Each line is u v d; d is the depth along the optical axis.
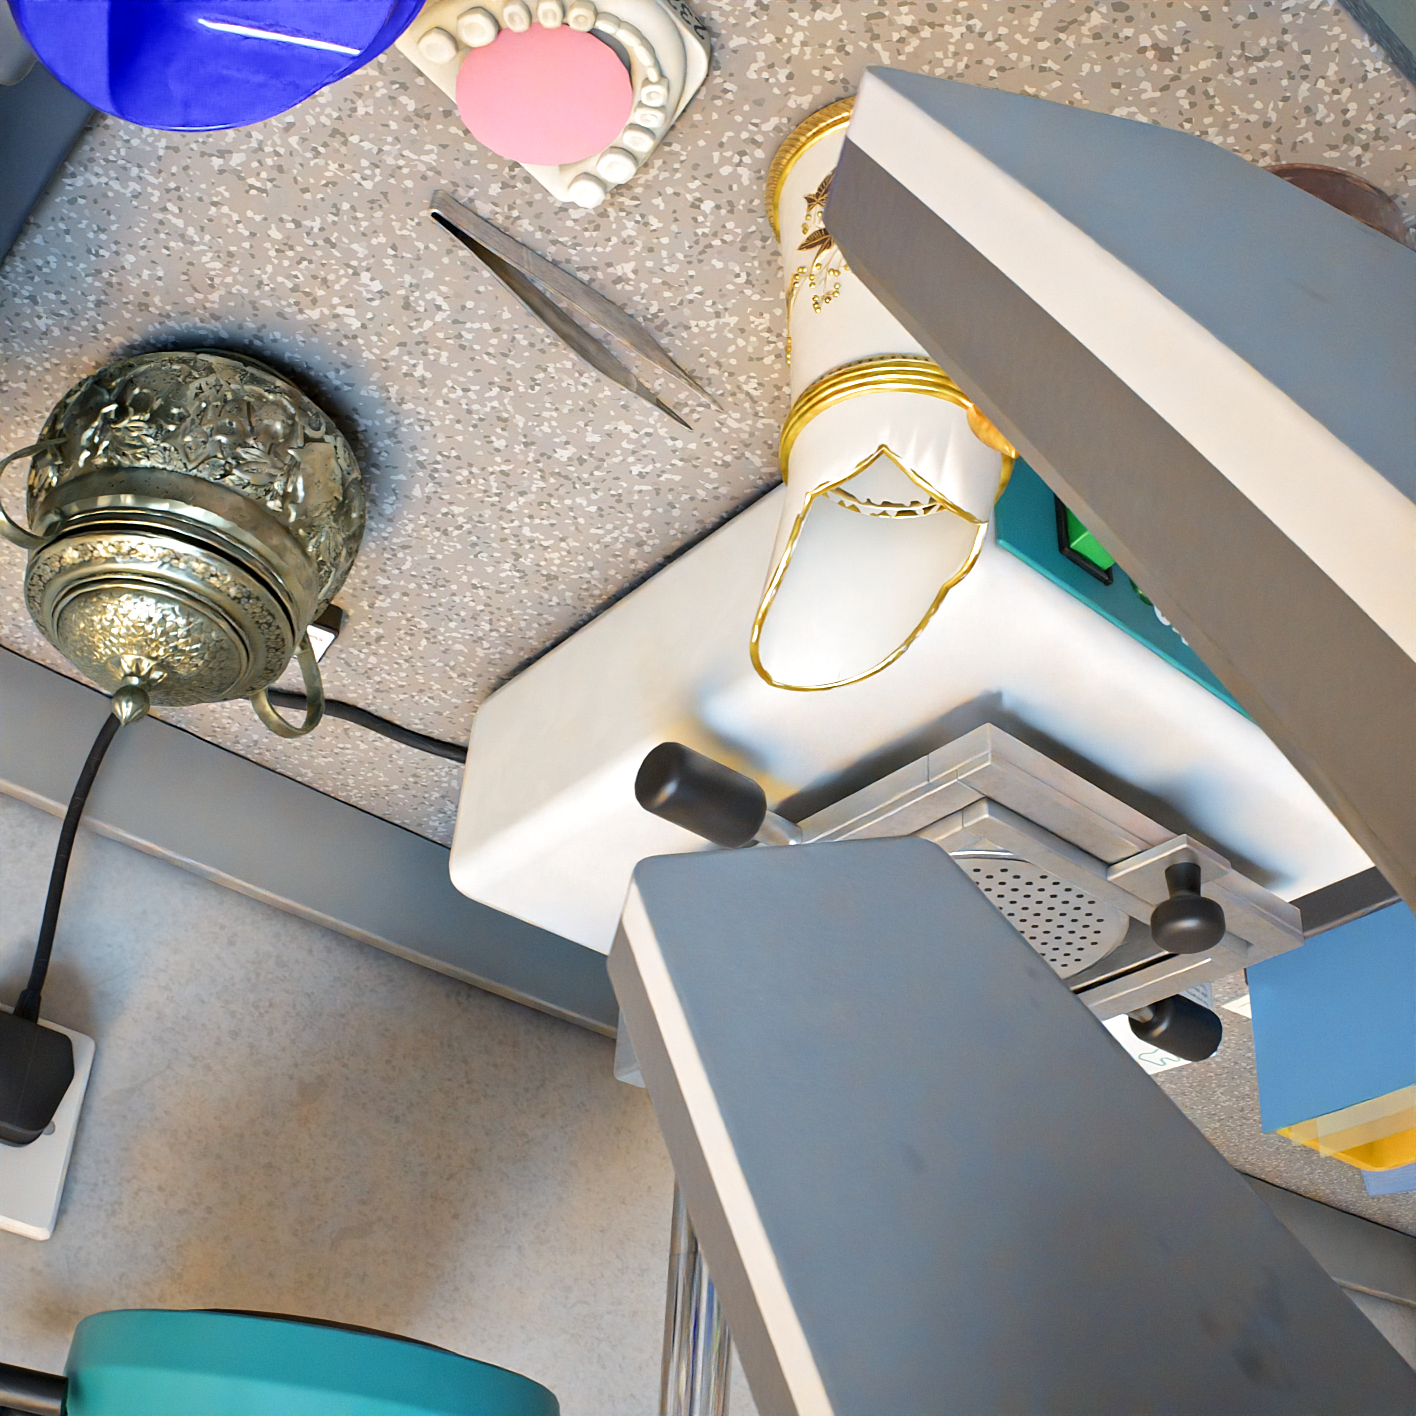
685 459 0.545
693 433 0.534
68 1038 0.586
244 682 0.500
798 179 0.426
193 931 0.675
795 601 0.392
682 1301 0.556
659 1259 0.765
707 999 0.082
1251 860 0.551
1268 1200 1.114
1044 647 0.459
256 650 0.486
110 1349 0.453
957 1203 0.075
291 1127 0.668
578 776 0.552
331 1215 0.662
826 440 0.371
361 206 0.461
